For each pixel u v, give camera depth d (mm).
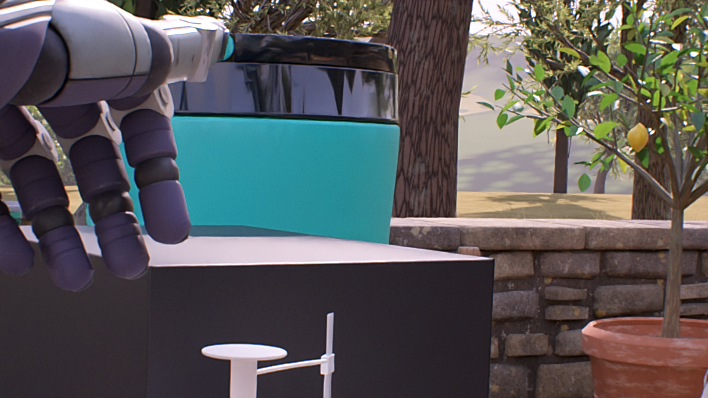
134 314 551
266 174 862
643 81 3737
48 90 346
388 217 944
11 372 669
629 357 3934
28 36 327
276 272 571
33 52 332
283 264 573
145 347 543
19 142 425
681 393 3915
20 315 657
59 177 433
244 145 858
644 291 4727
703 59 4439
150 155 423
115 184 430
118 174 431
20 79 331
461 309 626
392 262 603
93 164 430
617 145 4368
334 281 587
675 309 4126
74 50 349
